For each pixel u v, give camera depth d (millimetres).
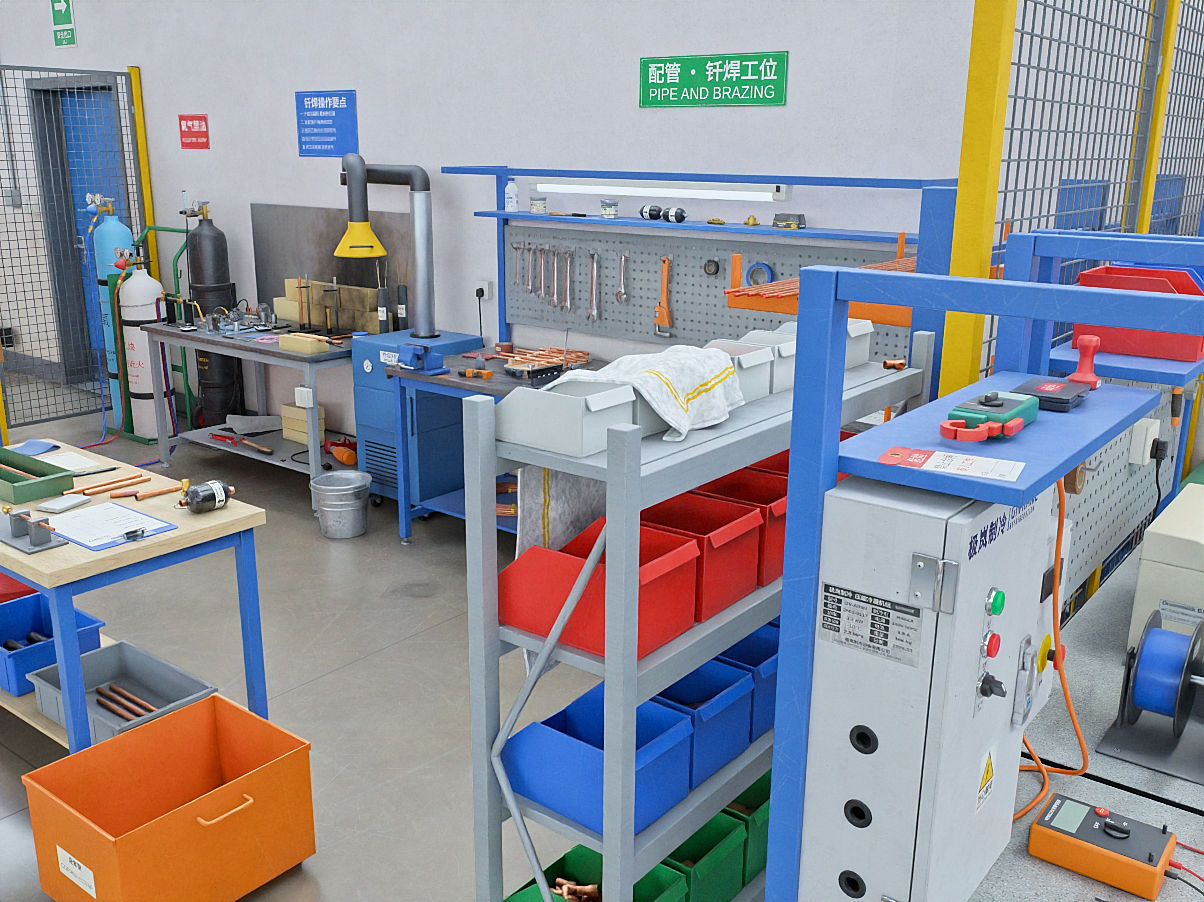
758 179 3933
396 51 5474
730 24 4335
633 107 4691
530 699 3660
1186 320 925
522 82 5029
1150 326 943
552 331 5229
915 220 4044
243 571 3036
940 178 3957
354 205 5091
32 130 7786
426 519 5374
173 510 3009
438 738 3415
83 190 7930
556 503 1576
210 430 6364
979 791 1295
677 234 4688
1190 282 1840
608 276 4891
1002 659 1277
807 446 1166
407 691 3705
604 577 1370
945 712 1143
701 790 1573
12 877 2752
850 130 4125
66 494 3113
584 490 1634
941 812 1191
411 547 5024
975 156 1716
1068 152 3678
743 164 4427
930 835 1184
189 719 2895
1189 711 1885
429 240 5253
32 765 3245
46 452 3554
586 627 1406
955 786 1215
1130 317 951
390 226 5744
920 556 1119
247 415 6902
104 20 6977
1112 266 1909
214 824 2527
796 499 1188
